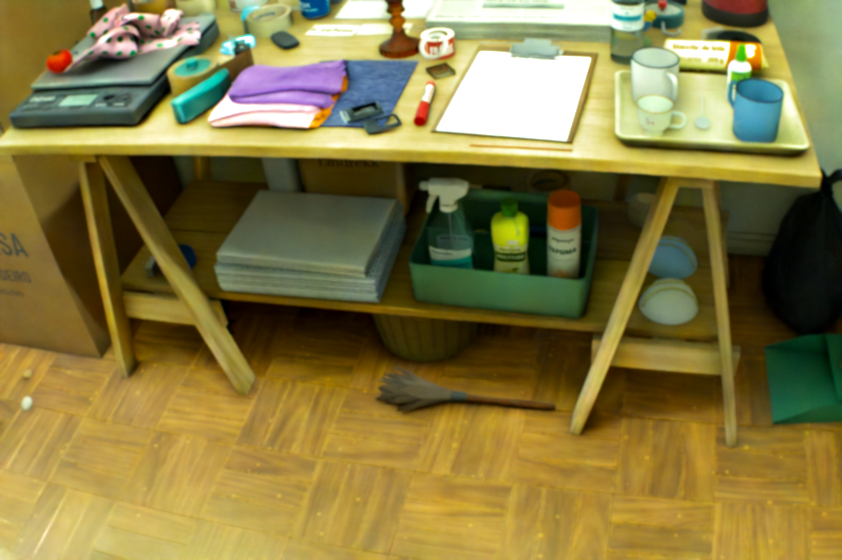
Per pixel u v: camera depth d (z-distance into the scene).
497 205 1.834
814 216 1.761
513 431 1.791
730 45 1.371
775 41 1.506
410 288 1.786
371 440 1.813
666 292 1.616
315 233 1.817
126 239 2.178
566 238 1.577
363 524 1.647
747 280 2.068
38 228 1.817
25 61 1.685
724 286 1.408
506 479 1.695
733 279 2.076
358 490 1.714
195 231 2.040
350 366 1.993
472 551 1.572
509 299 1.671
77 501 1.745
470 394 1.845
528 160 1.269
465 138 1.317
